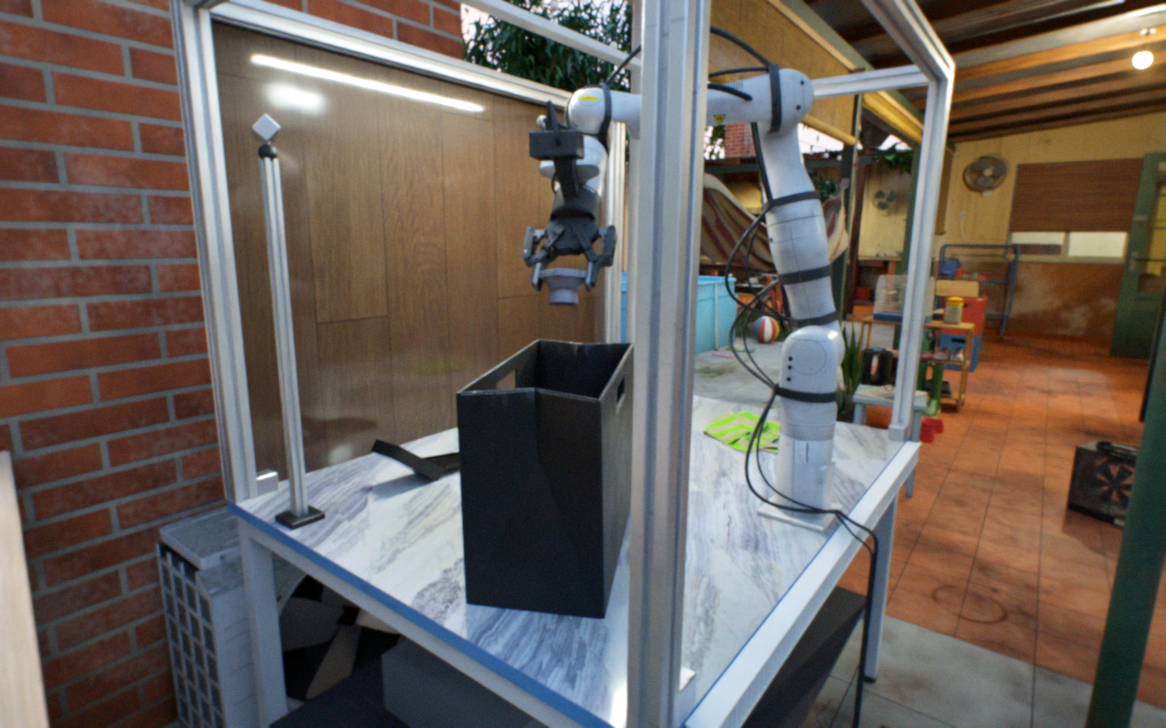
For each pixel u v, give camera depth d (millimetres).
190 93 988
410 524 1052
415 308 1433
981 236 7797
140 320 1357
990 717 1559
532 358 1090
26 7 1150
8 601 705
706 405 1816
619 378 892
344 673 1556
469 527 796
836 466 1340
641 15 2192
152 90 1322
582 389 1098
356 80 1247
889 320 4490
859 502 1165
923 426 3778
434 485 1217
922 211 1442
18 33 1145
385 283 1361
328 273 1252
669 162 492
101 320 1301
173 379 1423
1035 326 7604
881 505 1199
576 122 996
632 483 563
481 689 1147
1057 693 1644
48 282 1224
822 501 1054
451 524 1054
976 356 5630
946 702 1608
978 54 4498
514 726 1061
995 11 3686
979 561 2316
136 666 1436
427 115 1393
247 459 1130
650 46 487
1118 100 6024
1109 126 6922
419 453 1395
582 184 921
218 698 1298
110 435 1339
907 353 1510
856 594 1684
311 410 1260
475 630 772
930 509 2758
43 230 1208
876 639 1643
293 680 1592
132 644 1424
